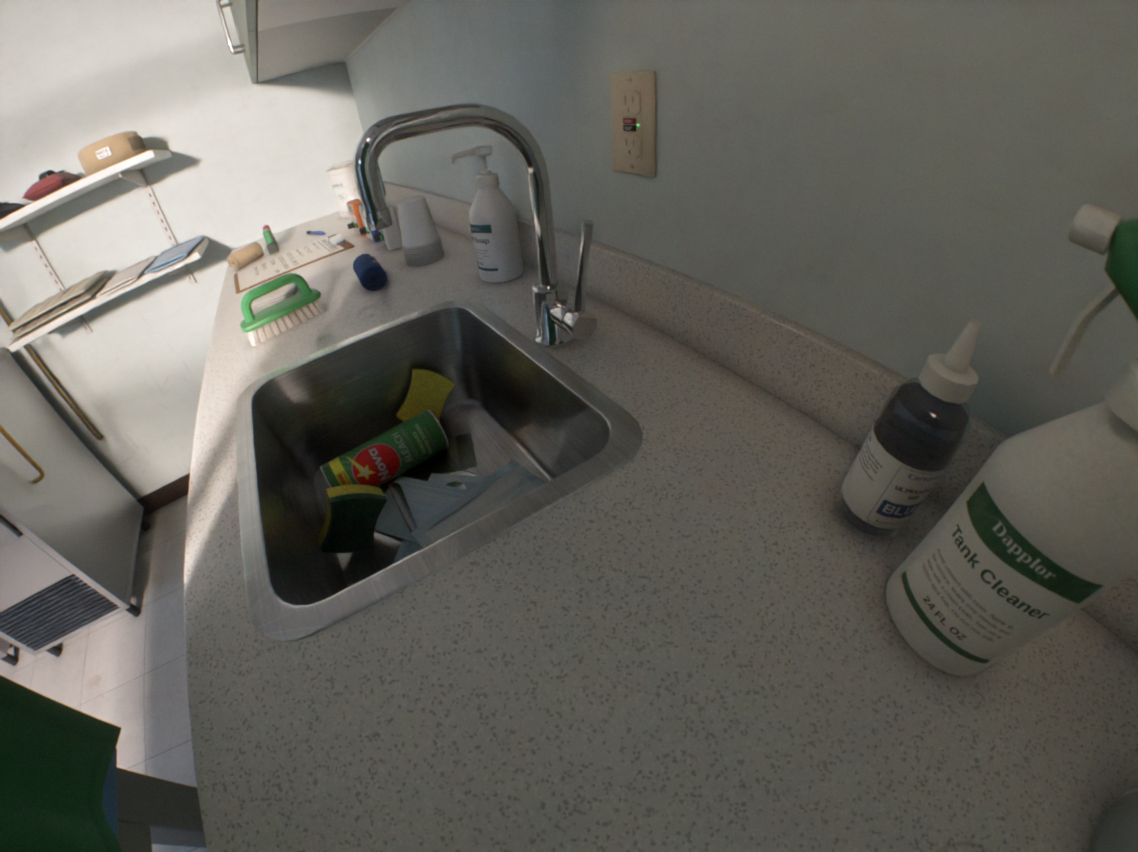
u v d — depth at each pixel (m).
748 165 0.336
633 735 0.214
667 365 0.473
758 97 0.292
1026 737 0.156
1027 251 0.183
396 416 0.693
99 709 0.958
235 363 0.612
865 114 0.231
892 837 0.145
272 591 0.303
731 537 0.303
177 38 0.865
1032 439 0.141
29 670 1.032
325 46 0.870
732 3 0.259
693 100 0.344
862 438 0.340
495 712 0.232
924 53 0.177
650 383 0.451
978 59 0.154
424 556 0.318
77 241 1.002
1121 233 0.086
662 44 0.334
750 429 0.384
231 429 0.477
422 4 0.632
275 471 0.476
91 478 1.247
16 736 0.138
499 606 0.285
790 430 0.377
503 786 0.200
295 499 0.499
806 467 0.342
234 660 0.261
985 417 0.248
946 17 0.155
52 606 0.988
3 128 0.703
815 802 0.169
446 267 0.787
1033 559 0.136
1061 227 0.160
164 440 1.520
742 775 0.188
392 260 0.870
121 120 0.904
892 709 0.194
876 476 0.251
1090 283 0.157
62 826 0.131
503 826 0.184
